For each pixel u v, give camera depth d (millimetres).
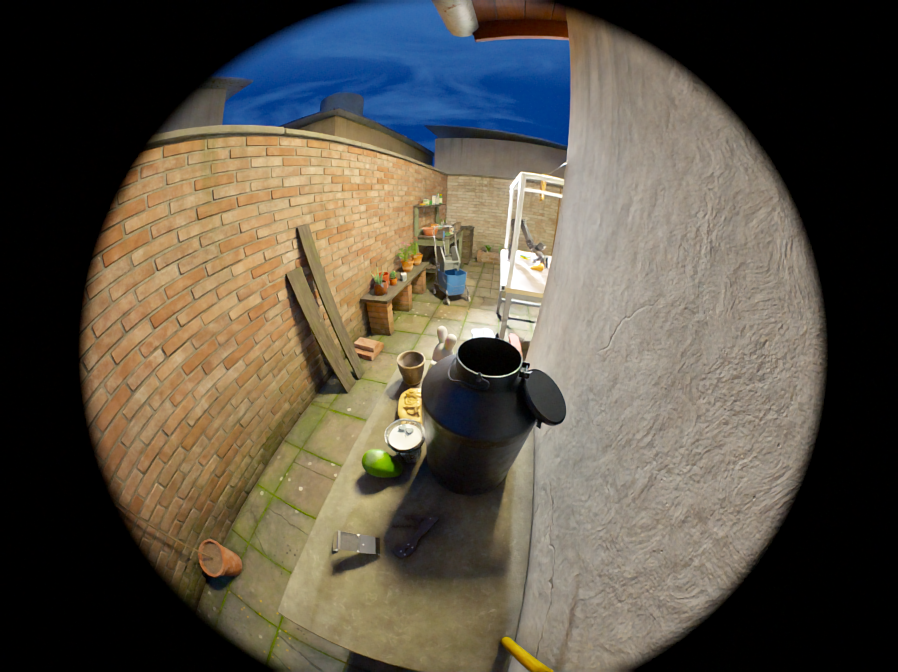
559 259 607
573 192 467
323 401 1696
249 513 862
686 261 135
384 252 2485
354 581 279
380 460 451
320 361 1743
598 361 319
